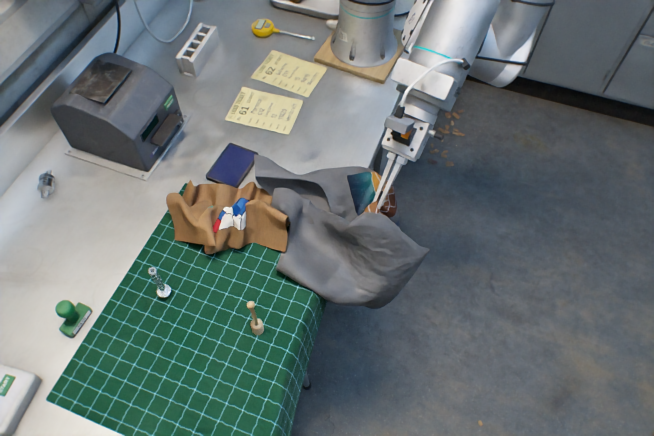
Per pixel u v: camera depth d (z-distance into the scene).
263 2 1.400
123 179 1.093
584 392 1.736
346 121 1.172
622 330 1.847
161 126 1.087
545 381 1.757
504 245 2.034
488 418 1.696
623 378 1.759
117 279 0.971
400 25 1.344
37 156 1.128
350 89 1.224
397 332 1.853
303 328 0.923
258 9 1.384
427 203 2.141
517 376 1.766
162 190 1.077
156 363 0.886
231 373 0.875
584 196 2.151
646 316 1.874
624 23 1.981
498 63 0.931
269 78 1.245
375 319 1.879
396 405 1.721
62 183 1.089
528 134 2.330
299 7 1.344
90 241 1.015
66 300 0.878
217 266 0.982
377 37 1.197
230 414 0.840
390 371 1.780
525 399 1.726
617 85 2.190
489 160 2.255
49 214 1.049
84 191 1.078
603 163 2.240
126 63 1.063
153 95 1.057
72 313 0.879
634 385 1.746
